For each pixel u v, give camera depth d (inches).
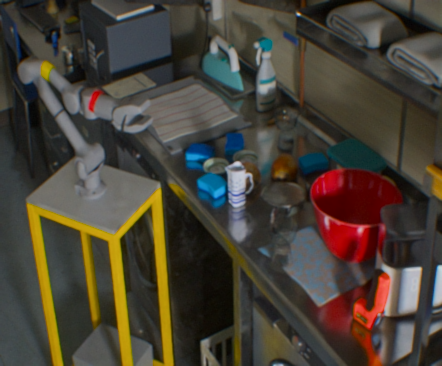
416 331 68.89
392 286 74.95
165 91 122.19
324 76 105.30
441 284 75.02
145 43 134.21
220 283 122.34
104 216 98.87
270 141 107.58
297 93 113.01
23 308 143.43
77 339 135.65
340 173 87.74
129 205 100.58
